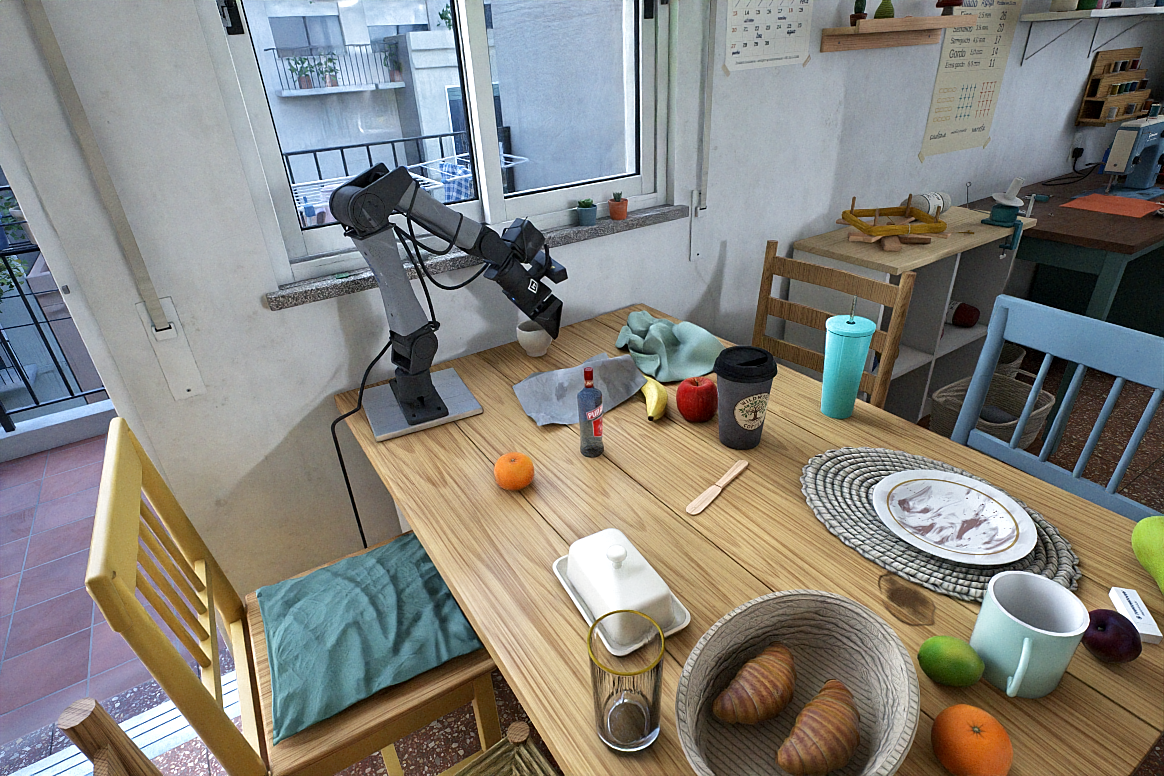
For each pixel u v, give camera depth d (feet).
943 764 1.826
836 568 2.578
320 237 4.058
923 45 6.204
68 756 4.592
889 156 6.574
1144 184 7.687
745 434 3.297
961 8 6.302
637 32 4.623
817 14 5.308
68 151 3.047
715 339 4.211
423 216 3.503
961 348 7.407
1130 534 2.658
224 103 3.387
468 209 4.534
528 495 3.112
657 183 5.174
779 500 2.976
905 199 6.528
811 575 2.551
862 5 5.256
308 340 4.014
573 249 4.857
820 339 6.261
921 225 5.601
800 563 2.613
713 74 4.956
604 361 3.853
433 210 3.526
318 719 3.081
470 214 4.557
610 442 3.492
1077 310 9.202
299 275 3.924
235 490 4.122
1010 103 7.458
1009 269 6.715
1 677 5.259
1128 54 8.531
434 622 3.546
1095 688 2.057
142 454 3.228
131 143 3.166
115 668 5.277
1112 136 9.308
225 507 4.128
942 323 6.359
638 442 3.477
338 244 4.135
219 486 4.055
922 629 2.293
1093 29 7.859
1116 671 2.105
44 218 3.161
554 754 2.019
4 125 2.958
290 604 3.692
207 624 3.146
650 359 4.277
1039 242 6.644
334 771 3.137
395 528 4.930
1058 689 2.059
